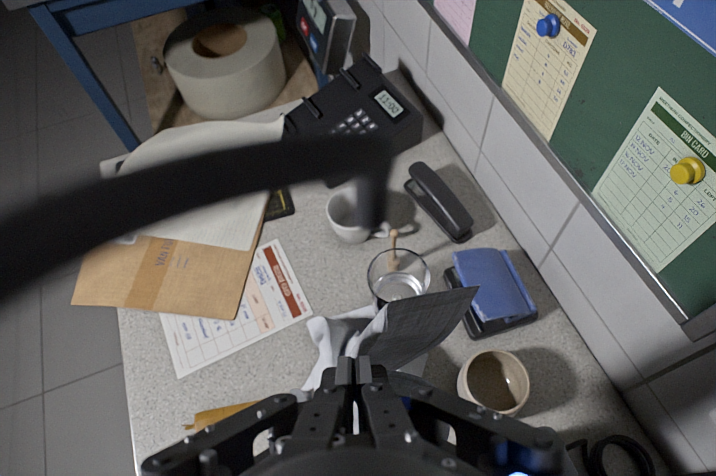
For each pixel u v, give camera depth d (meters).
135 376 0.648
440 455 0.131
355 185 0.066
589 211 0.502
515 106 0.571
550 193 0.601
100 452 1.295
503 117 0.645
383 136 0.053
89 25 1.162
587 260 0.574
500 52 0.568
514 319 0.636
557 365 0.627
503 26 0.543
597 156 0.469
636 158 0.419
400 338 0.261
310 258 0.733
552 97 0.502
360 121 0.814
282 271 0.722
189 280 0.719
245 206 0.785
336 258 0.731
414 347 0.290
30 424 1.344
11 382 1.412
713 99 0.332
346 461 0.085
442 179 0.801
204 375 0.644
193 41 1.618
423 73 0.856
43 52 2.275
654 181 0.409
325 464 0.084
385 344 0.257
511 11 0.518
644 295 0.497
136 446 0.600
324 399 0.169
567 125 0.496
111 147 1.910
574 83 0.463
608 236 0.486
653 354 0.516
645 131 0.399
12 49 2.303
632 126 0.412
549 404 0.601
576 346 0.639
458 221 0.703
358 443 0.140
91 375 1.413
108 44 2.280
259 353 0.657
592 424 0.586
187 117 1.683
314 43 1.076
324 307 0.689
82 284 0.747
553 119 0.514
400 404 0.152
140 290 0.714
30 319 1.521
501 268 0.652
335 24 0.980
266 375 0.640
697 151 0.358
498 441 0.135
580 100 0.464
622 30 0.386
